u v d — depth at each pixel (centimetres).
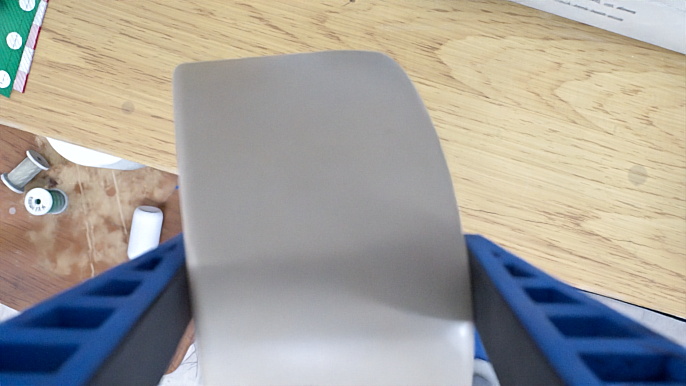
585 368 6.3
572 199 40.2
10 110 39.4
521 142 40.1
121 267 9.2
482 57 40.2
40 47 39.5
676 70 40.5
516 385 7.5
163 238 68.8
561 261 40.1
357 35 40.0
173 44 39.7
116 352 6.6
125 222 68.7
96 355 6.3
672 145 40.4
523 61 40.2
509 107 40.1
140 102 39.6
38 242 68.4
